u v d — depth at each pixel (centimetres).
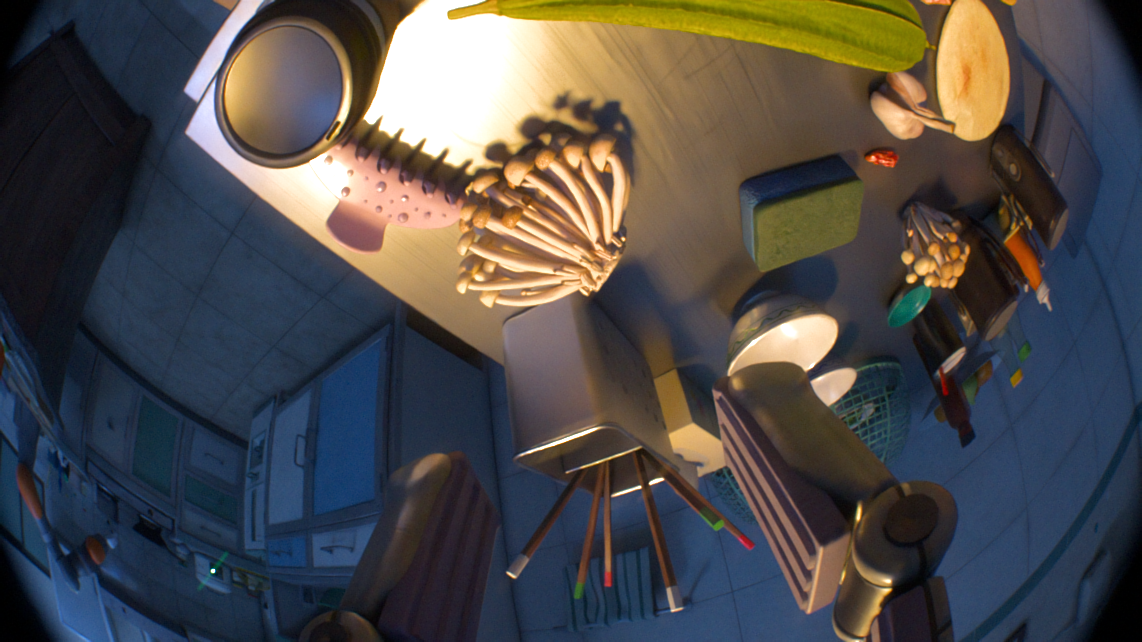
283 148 11.8
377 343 128.8
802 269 38.0
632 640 86.8
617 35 20.7
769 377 5.7
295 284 126.3
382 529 5.2
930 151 27.9
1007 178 25.5
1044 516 30.9
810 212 28.1
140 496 106.4
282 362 154.4
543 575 109.3
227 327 133.6
